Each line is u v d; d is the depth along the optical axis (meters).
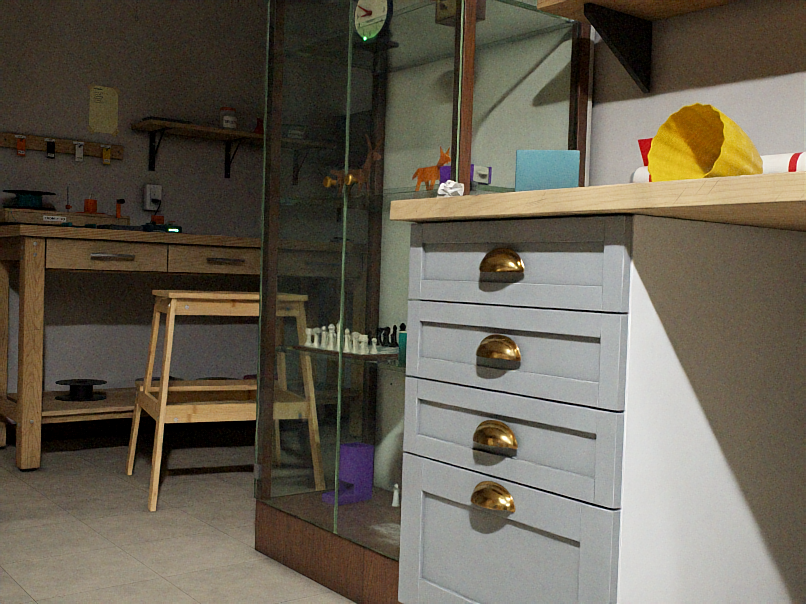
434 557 1.664
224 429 4.412
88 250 3.472
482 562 1.564
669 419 1.403
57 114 3.954
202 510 2.921
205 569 2.348
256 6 4.506
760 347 1.547
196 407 2.994
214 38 4.379
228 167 4.437
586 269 1.386
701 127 1.555
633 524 1.362
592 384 1.366
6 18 3.811
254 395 3.552
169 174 4.273
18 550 2.453
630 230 1.329
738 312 1.502
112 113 4.098
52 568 2.317
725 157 1.435
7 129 3.833
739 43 1.811
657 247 1.366
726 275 1.477
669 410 1.402
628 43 1.919
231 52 4.436
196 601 2.120
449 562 1.632
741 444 1.526
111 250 3.525
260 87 4.539
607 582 1.341
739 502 1.530
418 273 1.693
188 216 4.340
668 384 1.398
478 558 1.572
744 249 1.505
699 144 1.582
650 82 1.979
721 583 1.509
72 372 4.043
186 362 4.368
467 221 1.617
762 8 1.773
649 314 1.362
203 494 3.128
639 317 1.348
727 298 1.482
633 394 1.348
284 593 2.192
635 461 1.358
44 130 3.924
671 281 1.390
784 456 1.609
